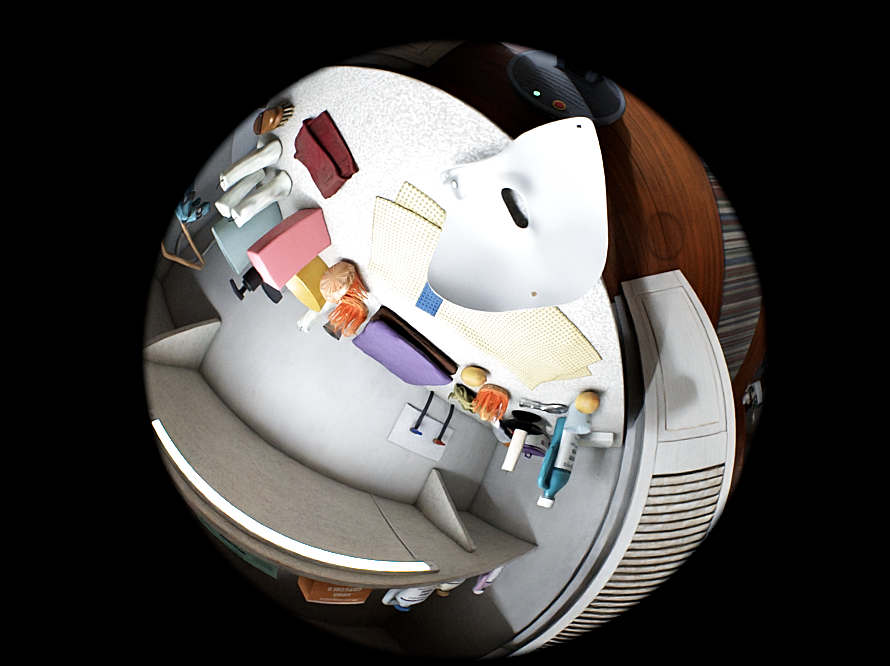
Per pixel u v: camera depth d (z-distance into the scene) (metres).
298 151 0.074
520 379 0.348
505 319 0.247
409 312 0.335
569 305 0.183
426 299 0.274
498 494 0.735
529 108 0.243
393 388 0.659
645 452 0.314
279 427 0.374
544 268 0.129
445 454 0.747
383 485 0.551
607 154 0.275
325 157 0.092
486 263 0.153
